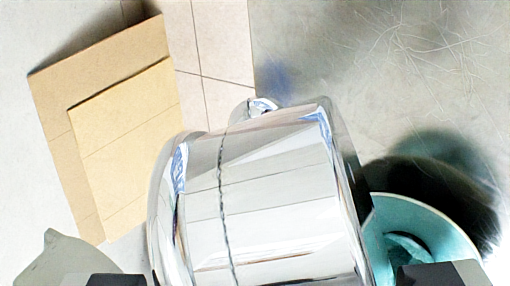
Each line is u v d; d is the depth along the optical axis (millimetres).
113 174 1693
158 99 1729
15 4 1287
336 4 304
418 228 347
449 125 305
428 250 349
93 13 1518
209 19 1555
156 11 1647
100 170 1649
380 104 323
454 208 333
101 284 97
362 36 306
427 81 299
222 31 1553
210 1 1519
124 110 1642
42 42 1391
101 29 1560
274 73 353
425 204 317
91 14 1512
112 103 1599
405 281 96
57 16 1411
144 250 1996
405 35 291
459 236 325
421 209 332
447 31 277
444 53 284
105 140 1625
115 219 1760
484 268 316
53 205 1563
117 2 1586
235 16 1501
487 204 318
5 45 1294
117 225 1776
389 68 307
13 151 1395
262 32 341
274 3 325
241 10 1480
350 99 333
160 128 1777
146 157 1773
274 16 330
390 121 326
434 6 274
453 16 271
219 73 1645
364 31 303
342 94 334
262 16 335
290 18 325
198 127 1821
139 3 1653
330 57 325
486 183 311
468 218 331
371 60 311
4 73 1313
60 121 1493
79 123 1535
